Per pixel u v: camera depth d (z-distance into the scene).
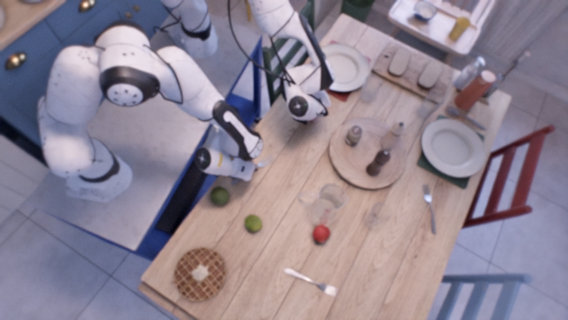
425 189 1.376
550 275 2.048
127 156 1.302
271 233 1.261
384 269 1.239
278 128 1.443
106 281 1.851
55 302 1.793
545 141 2.436
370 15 2.811
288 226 1.276
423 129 1.496
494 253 2.077
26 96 1.577
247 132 1.018
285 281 1.197
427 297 1.211
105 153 1.087
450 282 1.445
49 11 1.445
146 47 0.802
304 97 1.109
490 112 1.560
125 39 0.766
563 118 2.530
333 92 1.534
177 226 1.746
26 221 1.946
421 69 1.610
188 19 1.336
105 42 0.767
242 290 1.174
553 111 2.550
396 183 1.381
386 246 1.274
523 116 2.510
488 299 1.965
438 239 1.300
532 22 2.210
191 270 1.176
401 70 1.577
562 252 2.112
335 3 2.802
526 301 1.976
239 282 1.184
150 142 1.333
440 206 1.355
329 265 1.230
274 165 1.373
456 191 1.387
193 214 1.268
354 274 1.224
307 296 1.182
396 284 1.221
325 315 1.162
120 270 1.878
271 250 1.236
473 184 1.406
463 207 1.361
